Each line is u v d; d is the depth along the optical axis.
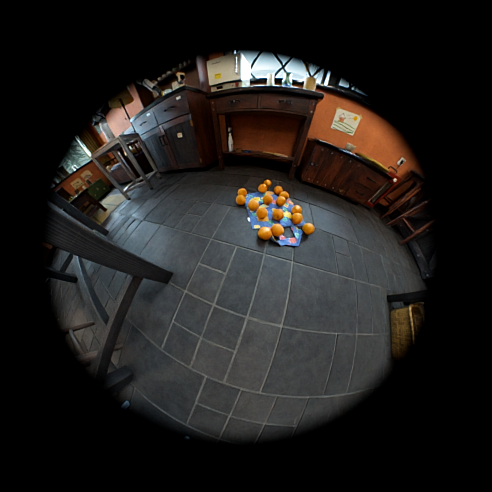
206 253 0.470
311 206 0.658
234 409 0.143
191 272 0.424
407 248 0.444
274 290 0.382
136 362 0.198
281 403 0.147
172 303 0.352
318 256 0.450
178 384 0.184
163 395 0.145
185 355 0.251
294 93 0.254
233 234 0.523
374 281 0.348
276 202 0.596
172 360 0.234
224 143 0.962
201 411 0.130
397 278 0.323
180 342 0.276
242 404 0.155
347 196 0.700
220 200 0.680
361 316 0.275
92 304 0.169
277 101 0.338
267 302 0.359
